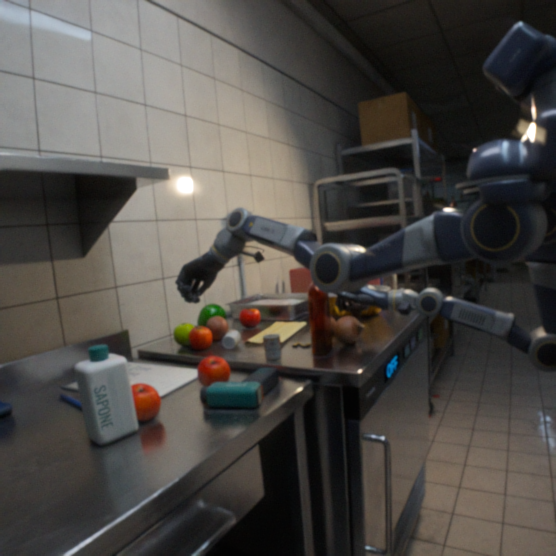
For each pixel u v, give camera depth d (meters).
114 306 1.204
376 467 0.960
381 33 2.902
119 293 1.220
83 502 0.487
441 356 2.979
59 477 0.550
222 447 0.620
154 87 1.338
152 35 1.323
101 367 0.637
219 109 1.641
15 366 0.911
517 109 5.141
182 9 1.451
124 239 1.239
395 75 3.793
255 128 1.867
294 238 0.800
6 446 0.655
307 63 2.367
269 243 0.854
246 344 1.173
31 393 0.942
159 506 0.504
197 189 1.527
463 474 1.802
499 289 6.684
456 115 5.350
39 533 0.425
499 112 5.255
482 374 3.018
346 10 2.545
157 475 0.547
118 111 1.212
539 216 0.492
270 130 1.980
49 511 0.468
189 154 1.492
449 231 0.563
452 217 0.557
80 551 0.402
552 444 1.914
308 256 0.775
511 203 0.484
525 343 0.871
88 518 0.453
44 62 0.996
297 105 2.232
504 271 8.733
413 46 3.150
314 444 0.931
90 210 1.064
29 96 0.966
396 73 3.742
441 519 1.522
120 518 0.453
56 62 1.026
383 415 1.003
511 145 0.489
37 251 0.998
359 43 3.060
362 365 0.883
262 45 1.937
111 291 1.196
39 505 0.481
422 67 3.611
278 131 2.046
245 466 0.671
